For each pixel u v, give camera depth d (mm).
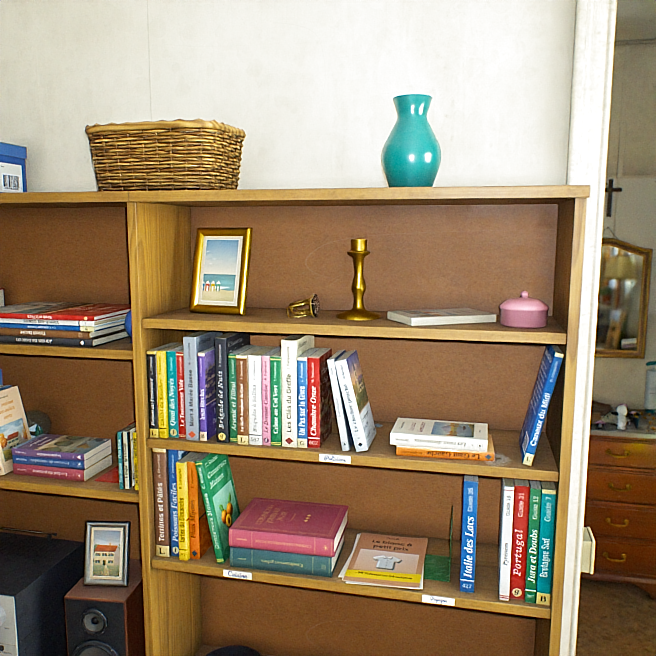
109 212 1535
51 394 1643
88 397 1619
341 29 1376
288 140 1435
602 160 1283
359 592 1267
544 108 1308
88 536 1461
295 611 1573
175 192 1221
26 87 1561
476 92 1333
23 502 1709
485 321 1241
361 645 1545
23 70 1556
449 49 1333
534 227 1324
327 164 1423
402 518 1477
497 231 1342
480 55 1321
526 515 1193
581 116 1270
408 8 1340
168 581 1447
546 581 1194
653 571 3289
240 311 1330
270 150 1447
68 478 1425
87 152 1549
